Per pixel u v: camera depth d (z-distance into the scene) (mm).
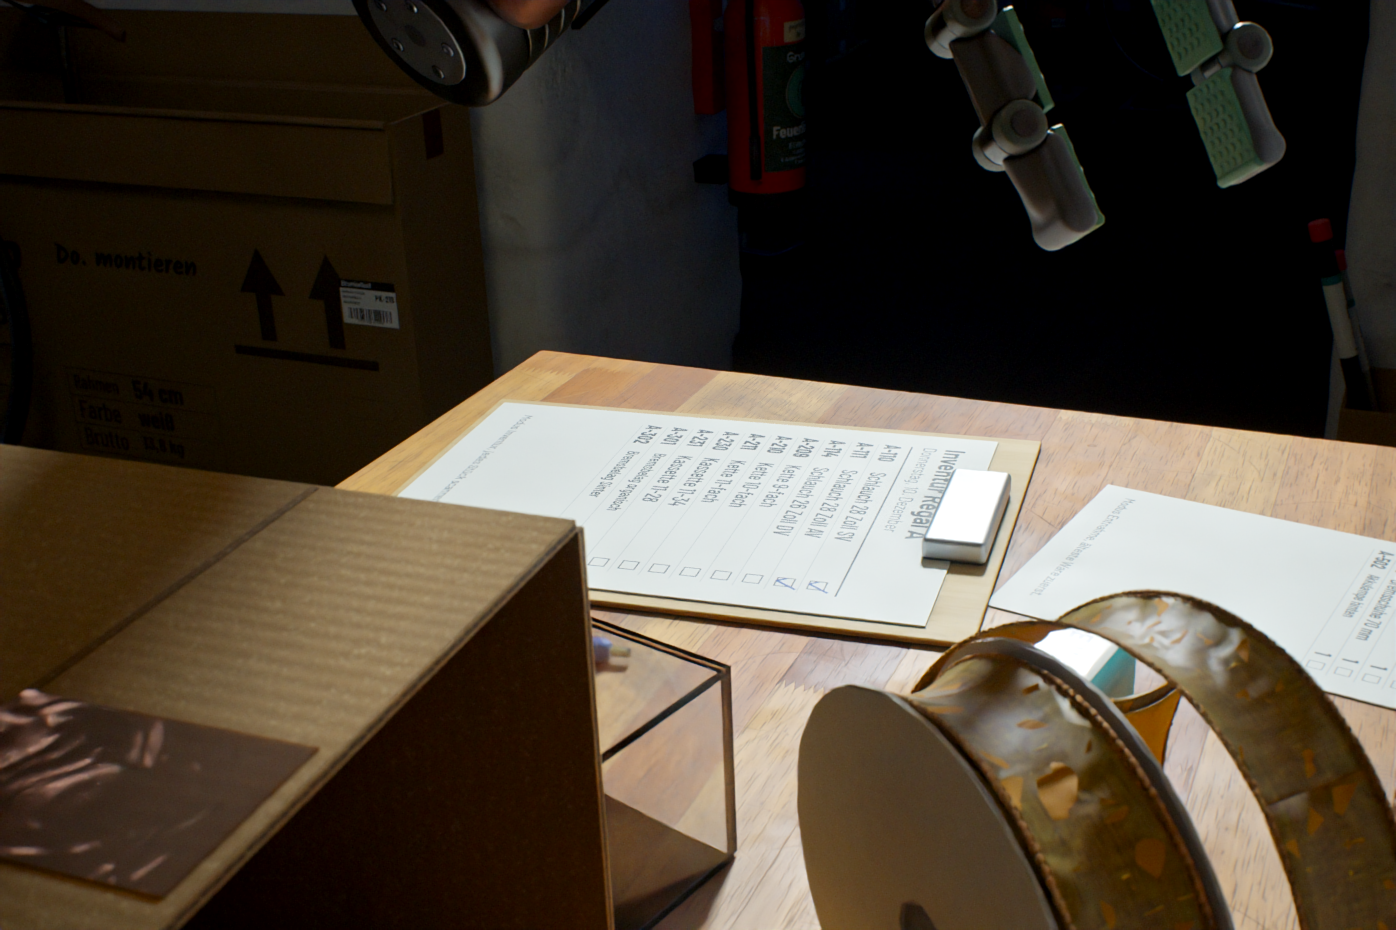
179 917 278
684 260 3199
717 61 3109
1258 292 3804
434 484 870
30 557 404
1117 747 387
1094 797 382
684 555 780
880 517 809
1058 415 935
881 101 6001
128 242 2658
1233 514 805
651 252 3058
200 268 2617
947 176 4933
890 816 422
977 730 396
